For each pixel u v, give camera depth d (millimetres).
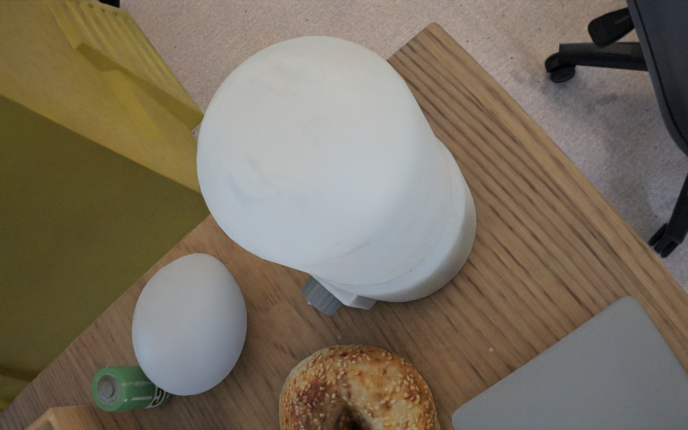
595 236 314
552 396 242
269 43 1280
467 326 325
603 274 309
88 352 392
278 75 186
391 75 197
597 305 307
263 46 1283
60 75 725
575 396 240
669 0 583
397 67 364
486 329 322
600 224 314
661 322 296
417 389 299
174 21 1370
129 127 832
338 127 179
